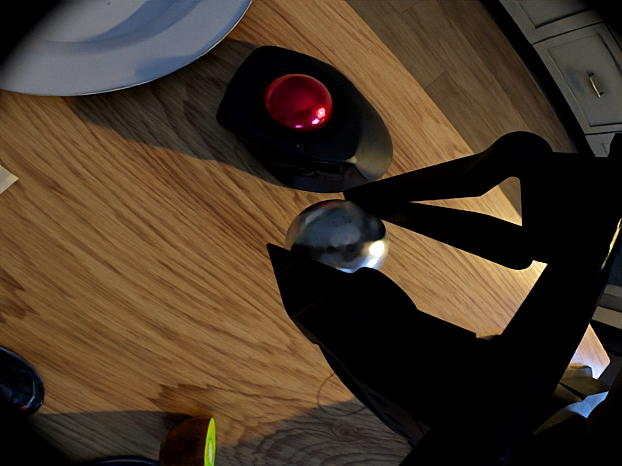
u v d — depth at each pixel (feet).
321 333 0.186
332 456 0.910
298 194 0.739
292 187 0.715
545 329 0.170
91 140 0.581
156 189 0.638
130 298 0.654
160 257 0.662
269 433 0.822
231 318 0.735
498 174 0.310
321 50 0.699
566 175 0.275
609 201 0.235
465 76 3.709
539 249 0.340
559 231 0.308
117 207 0.618
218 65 0.635
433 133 0.833
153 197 0.638
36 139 0.546
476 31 3.664
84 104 0.565
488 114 3.913
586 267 0.194
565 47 3.302
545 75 4.050
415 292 0.900
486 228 0.399
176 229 0.664
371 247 0.390
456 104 3.727
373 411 0.268
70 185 0.582
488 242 0.381
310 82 0.560
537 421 0.824
